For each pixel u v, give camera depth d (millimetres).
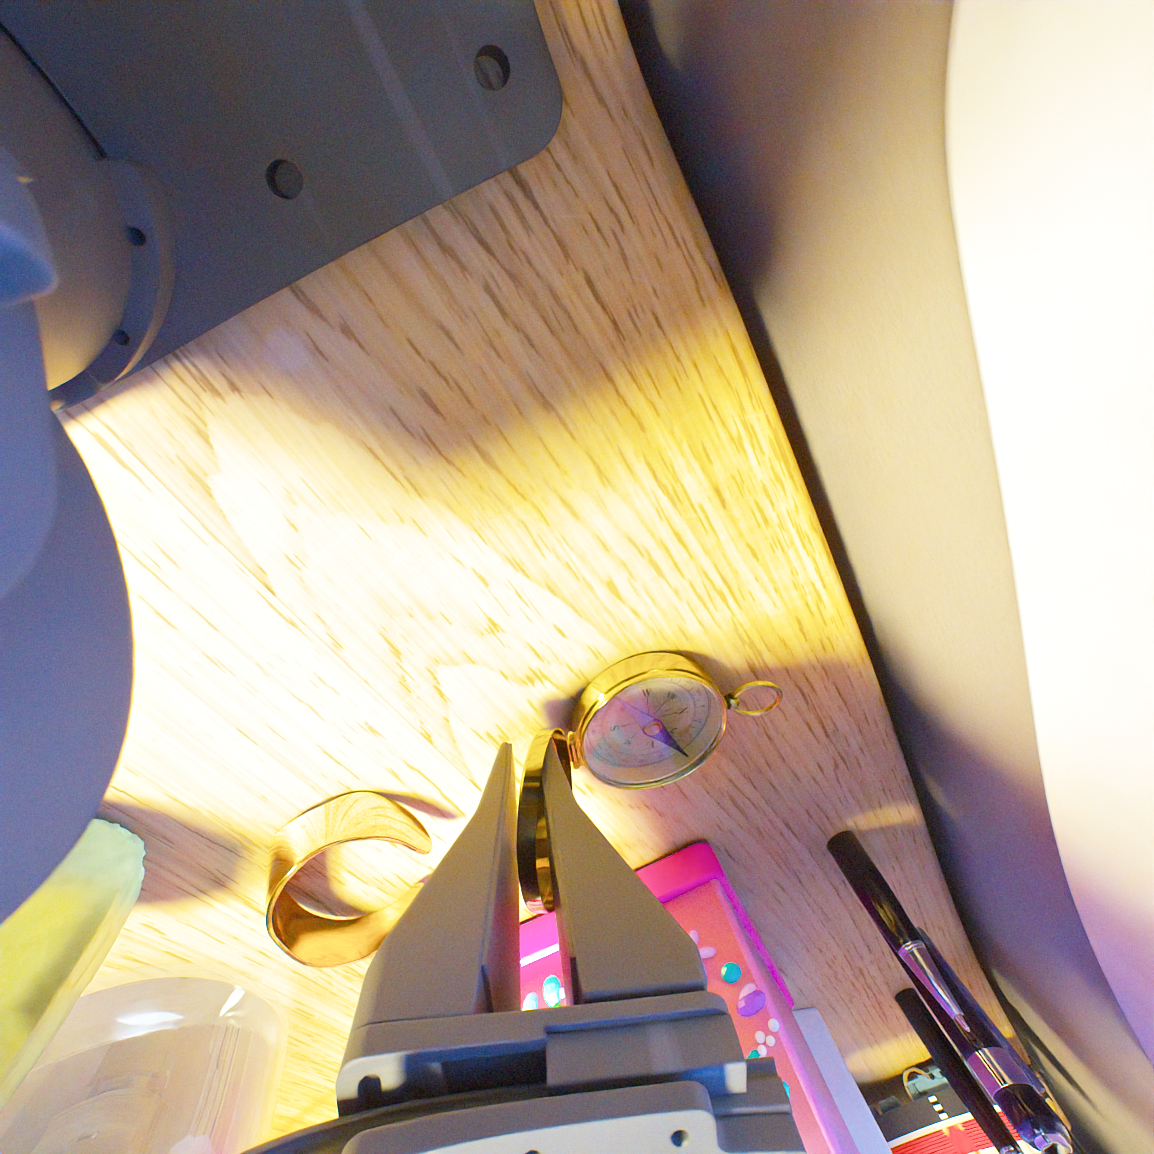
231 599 157
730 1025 98
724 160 138
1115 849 125
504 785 158
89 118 103
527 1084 97
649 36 137
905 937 226
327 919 219
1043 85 58
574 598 179
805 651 208
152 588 151
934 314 103
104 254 94
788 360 171
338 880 214
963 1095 331
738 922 226
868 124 92
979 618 150
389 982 107
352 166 111
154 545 146
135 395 130
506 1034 98
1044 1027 384
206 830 191
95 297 94
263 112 105
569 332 143
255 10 100
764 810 245
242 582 155
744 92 116
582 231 134
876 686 225
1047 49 57
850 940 317
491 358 143
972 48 61
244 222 111
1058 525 83
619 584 180
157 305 108
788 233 132
